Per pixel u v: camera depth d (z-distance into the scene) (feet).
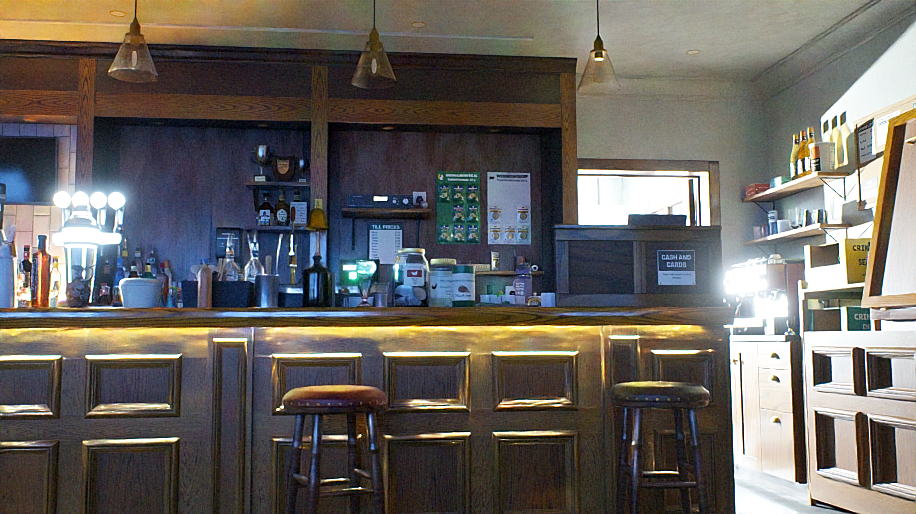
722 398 11.024
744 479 18.139
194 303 10.546
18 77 16.923
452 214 18.703
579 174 19.845
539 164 19.067
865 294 13.024
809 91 17.943
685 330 11.051
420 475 10.519
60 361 10.088
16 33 16.492
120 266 17.376
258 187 17.951
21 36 16.656
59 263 17.676
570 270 10.845
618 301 10.844
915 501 11.939
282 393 10.368
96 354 10.171
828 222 16.630
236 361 10.280
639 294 10.885
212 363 10.223
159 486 10.149
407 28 16.356
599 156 19.448
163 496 10.144
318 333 10.499
